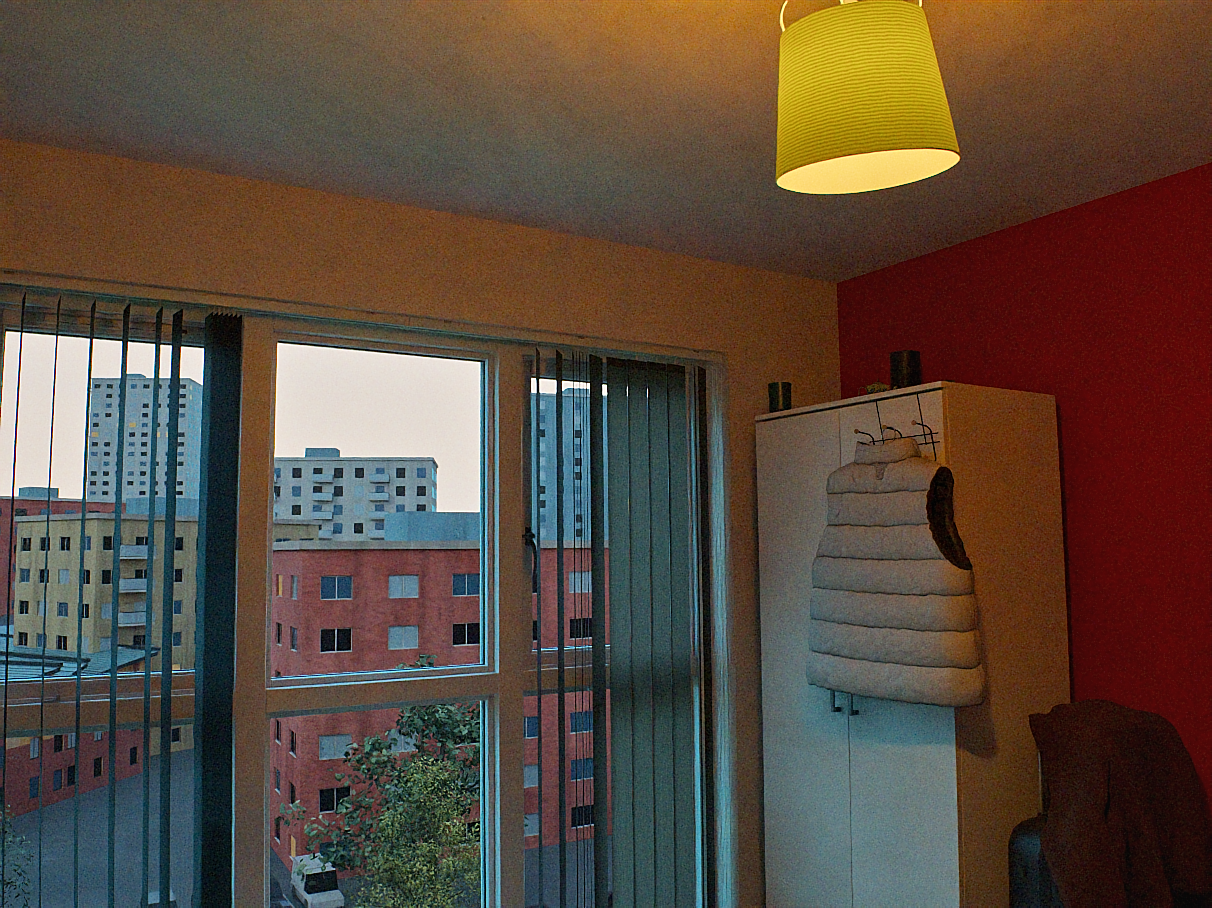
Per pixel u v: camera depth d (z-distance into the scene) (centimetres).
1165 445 269.6
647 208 298.6
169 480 257.8
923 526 252.0
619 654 322.8
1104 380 286.3
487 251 305.9
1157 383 272.3
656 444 338.2
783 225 315.2
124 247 250.8
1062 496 296.6
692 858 330.9
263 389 279.5
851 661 265.2
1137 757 241.0
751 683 343.9
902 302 355.0
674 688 332.3
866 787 279.5
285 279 272.2
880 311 364.0
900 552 256.8
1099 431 287.0
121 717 252.2
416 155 256.0
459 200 289.7
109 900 240.5
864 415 287.4
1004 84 217.8
